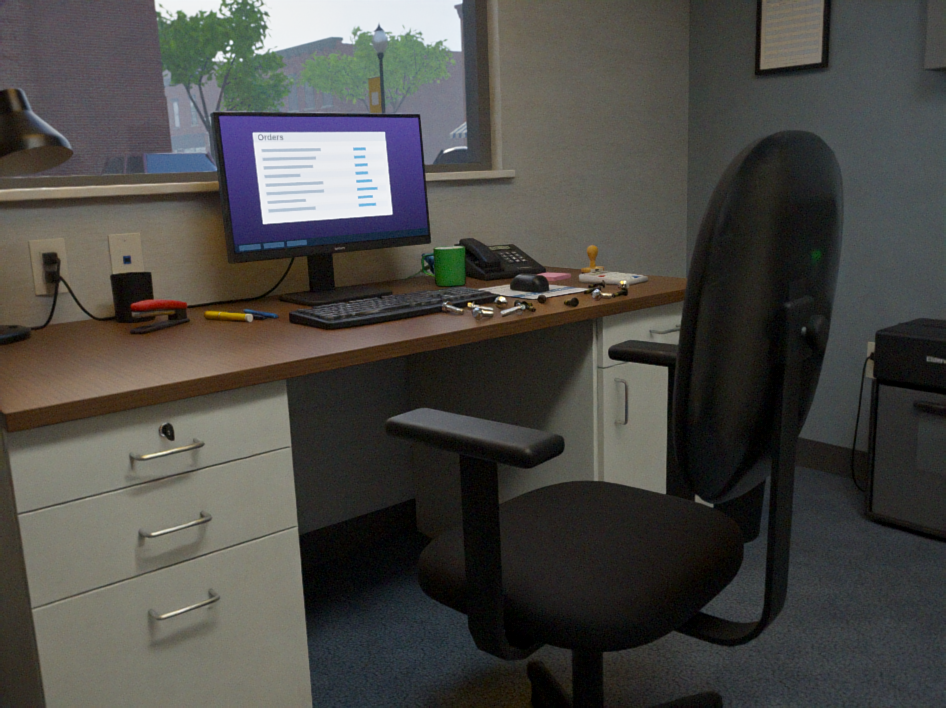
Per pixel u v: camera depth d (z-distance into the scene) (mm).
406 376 2513
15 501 1210
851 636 1952
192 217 2054
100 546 1292
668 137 3108
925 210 2593
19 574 1260
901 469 2443
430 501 2528
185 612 1391
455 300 1909
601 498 1495
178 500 1359
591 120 2852
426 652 1949
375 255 2392
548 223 2790
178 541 1368
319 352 1486
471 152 2663
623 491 1528
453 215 2544
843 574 2241
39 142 1480
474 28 2567
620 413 2009
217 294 2119
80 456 1256
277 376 1415
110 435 1279
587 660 1393
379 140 2126
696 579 1229
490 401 2251
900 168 2629
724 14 2989
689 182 3202
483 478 1107
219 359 1458
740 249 966
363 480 2466
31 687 1326
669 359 1494
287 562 1499
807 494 2778
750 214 969
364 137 2099
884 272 2714
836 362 2880
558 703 1548
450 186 2523
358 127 2087
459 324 1703
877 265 2727
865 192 2720
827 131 2781
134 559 1327
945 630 1963
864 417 2837
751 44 2931
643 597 1164
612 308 1910
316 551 2393
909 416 2403
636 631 1143
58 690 1281
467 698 1775
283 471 1470
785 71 2837
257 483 1442
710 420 1005
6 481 1226
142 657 1356
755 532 2453
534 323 1766
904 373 2393
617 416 2004
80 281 1915
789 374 1112
